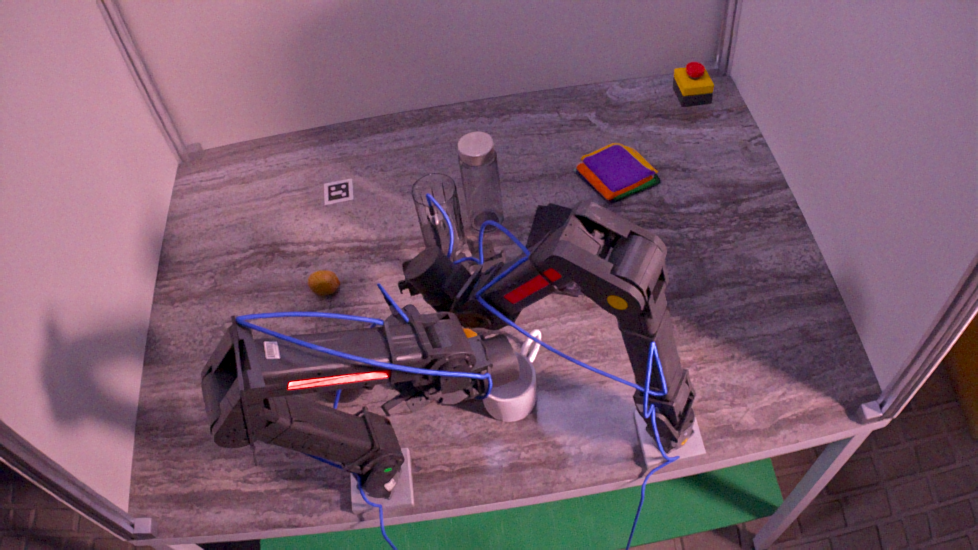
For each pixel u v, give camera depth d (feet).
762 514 5.133
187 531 3.442
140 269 4.236
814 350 3.761
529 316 4.056
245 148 5.092
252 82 4.736
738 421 3.571
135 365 3.967
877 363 3.592
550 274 2.784
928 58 2.668
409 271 3.375
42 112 3.235
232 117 4.944
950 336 2.798
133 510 3.521
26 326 2.909
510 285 2.966
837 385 3.623
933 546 5.426
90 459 3.260
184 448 3.728
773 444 3.475
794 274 4.063
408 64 4.827
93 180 3.750
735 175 4.547
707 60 5.108
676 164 4.640
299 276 4.357
